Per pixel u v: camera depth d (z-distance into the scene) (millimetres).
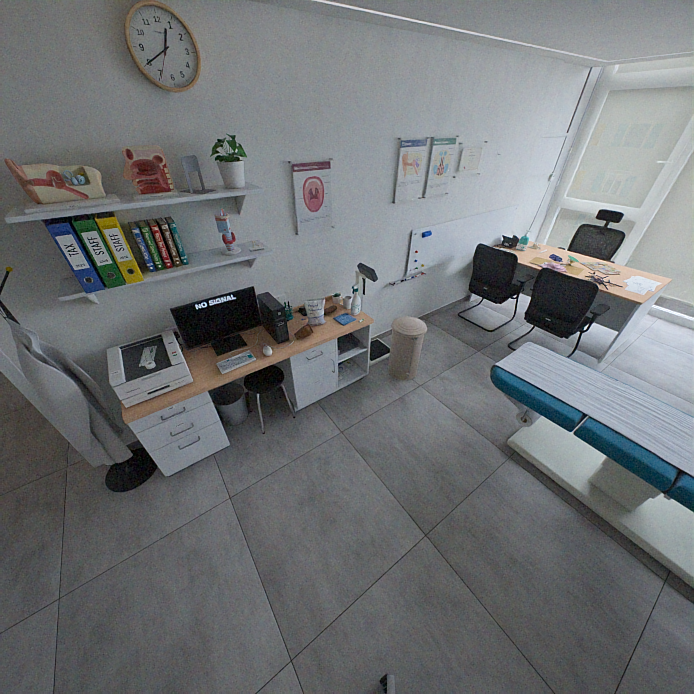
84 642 1461
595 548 1775
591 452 2207
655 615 1535
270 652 1432
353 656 1421
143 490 2061
